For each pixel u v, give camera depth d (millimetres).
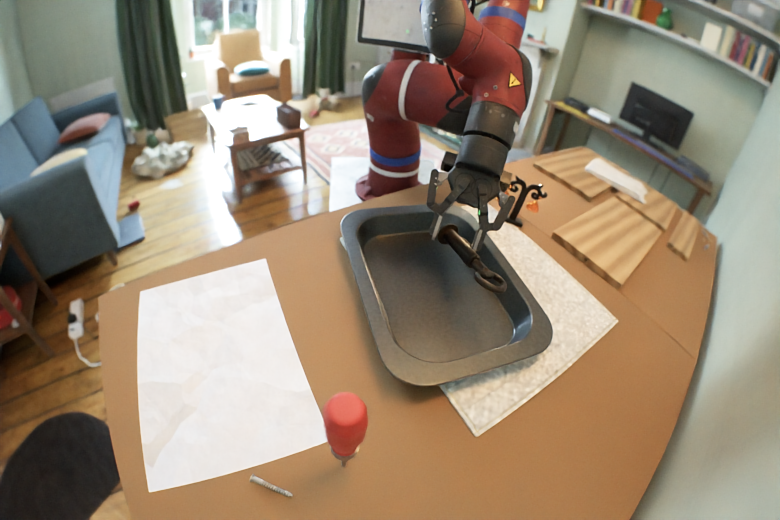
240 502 270
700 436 301
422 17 407
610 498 289
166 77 2466
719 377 365
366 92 649
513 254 628
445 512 289
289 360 415
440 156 2717
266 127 1843
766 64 904
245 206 1910
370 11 606
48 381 865
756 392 233
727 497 160
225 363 395
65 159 1152
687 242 768
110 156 1554
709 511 169
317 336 449
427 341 457
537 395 407
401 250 598
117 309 423
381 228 617
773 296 315
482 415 378
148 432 301
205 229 1712
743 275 509
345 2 2944
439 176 486
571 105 2245
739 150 1415
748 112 1247
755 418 203
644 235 745
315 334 451
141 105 2432
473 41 383
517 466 331
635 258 654
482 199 466
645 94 1779
